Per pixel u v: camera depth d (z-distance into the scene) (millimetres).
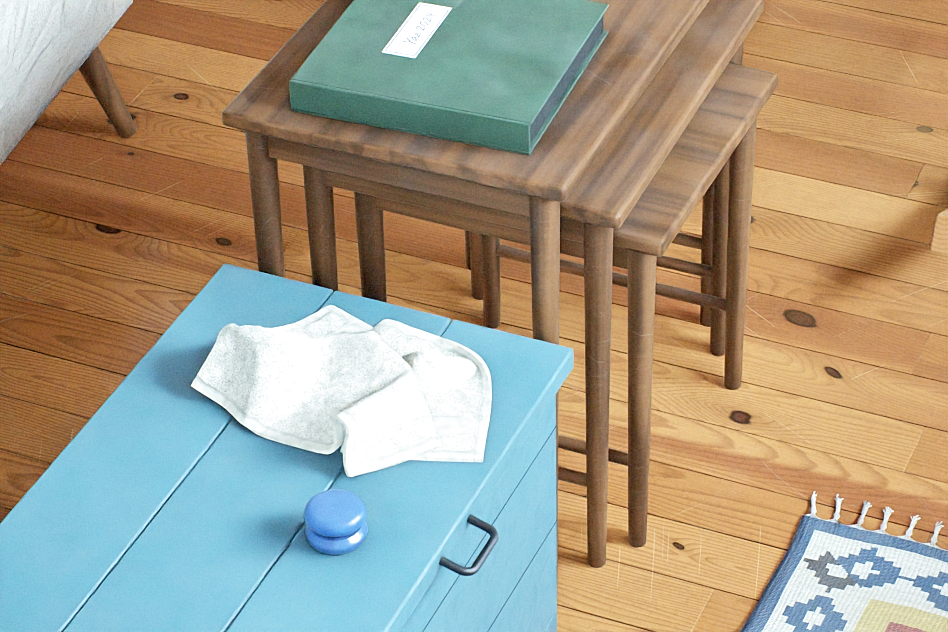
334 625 2304
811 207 3413
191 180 3494
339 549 2365
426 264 3335
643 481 2858
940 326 3212
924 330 3207
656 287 3092
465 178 2573
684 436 3061
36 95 3187
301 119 2637
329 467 2470
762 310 3245
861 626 2803
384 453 2468
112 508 2432
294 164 3518
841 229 3374
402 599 2328
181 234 3399
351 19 2719
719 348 3168
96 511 2429
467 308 3262
